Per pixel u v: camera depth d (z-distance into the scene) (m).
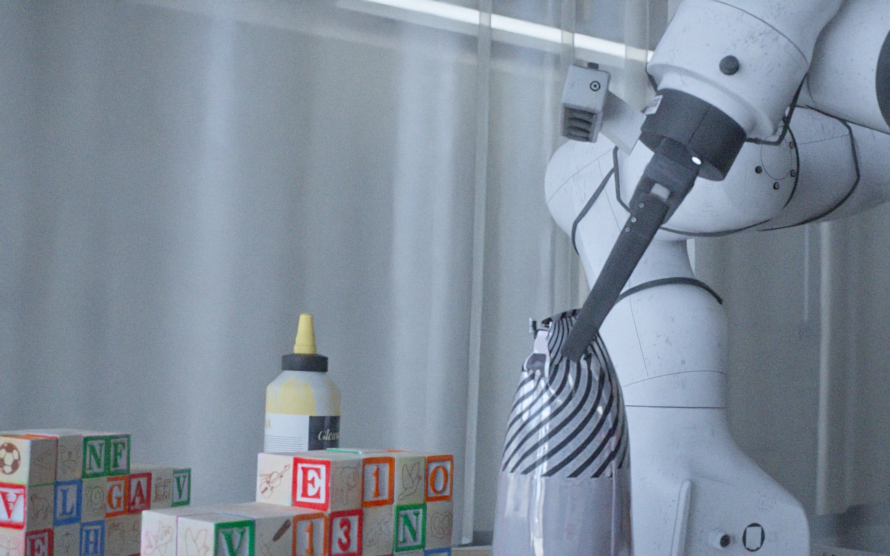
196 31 5.337
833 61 0.744
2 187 4.845
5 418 4.812
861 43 0.727
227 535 0.640
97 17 5.089
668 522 0.923
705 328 0.956
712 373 0.959
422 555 0.773
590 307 0.684
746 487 0.951
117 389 5.078
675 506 0.923
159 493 0.921
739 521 0.945
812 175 1.031
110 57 5.116
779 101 0.700
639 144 0.964
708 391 0.955
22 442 0.773
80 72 5.042
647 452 0.945
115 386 5.074
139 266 5.155
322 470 0.711
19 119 4.893
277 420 0.995
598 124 0.719
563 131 0.759
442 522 0.789
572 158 1.038
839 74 0.744
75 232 5.007
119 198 5.118
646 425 0.947
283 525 0.674
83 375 5.000
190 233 5.288
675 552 0.916
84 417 4.994
